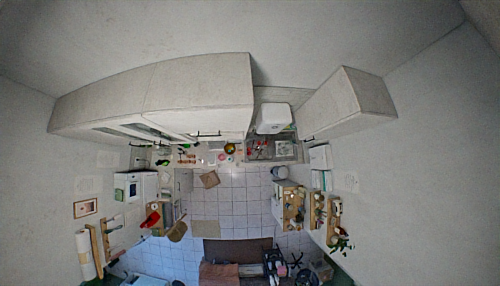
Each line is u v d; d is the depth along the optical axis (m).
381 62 0.368
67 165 0.509
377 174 0.545
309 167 1.458
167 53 0.408
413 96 0.305
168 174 1.499
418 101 0.284
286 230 1.407
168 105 0.383
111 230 0.793
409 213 0.300
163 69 0.424
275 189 2.185
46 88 0.298
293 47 0.411
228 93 0.395
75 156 0.584
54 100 0.396
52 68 0.227
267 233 2.116
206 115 0.425
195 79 0.409
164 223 1.508
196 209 2.214
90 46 0.248
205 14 0.277
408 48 0.234
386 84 0.447
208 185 2.210
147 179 1.253
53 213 0.333
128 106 0.384
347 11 0.216
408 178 0.342
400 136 0.400
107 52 0.307
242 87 0.401
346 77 0.448
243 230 2.132
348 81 0.441
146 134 0.643
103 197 0.806
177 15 0.263
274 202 1.968
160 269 1.806
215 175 2.271
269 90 0.744
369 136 0.619
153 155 1.566
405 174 0.362
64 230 0.370
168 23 0.283
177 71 0.420
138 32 0.281
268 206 2.254
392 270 0.270
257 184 2.358
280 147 1.615
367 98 0.416
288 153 1.615
